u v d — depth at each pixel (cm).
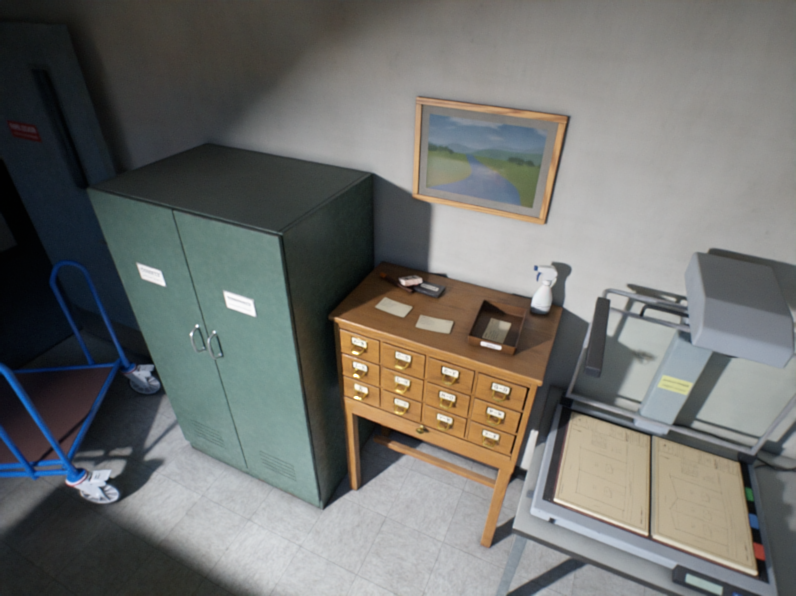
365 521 225.1
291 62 172.8
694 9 117.3
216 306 169.5
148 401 283.3
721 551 136.7
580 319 180.4
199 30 181.6
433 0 141.8
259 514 226.1
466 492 239.6
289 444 202.5
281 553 211.0
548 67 138.8
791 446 171.1
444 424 178.4
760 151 127.6
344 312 173.2
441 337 162.8
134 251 173.0
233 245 147.5
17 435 223.0
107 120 231.5
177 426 268.5
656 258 155.7
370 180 183.0
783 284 143.1
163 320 191.1
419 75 156.0
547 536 147.1
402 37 151.6
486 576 205.3
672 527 142.9
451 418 174.5
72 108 210.5
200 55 187.7
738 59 118.9
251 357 177.9
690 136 132.9
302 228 147.5
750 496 152.9
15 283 384.9
